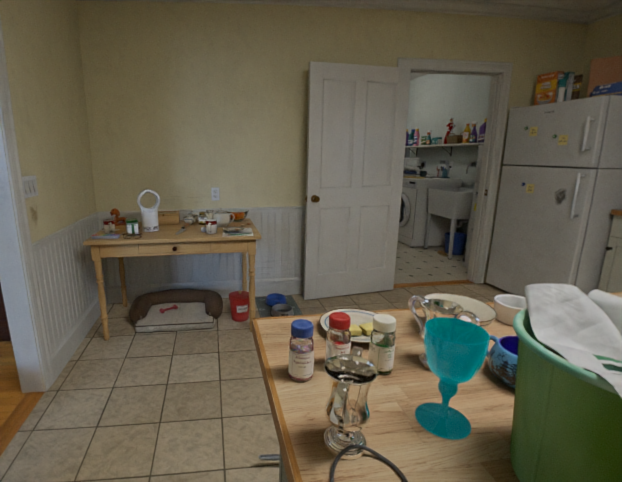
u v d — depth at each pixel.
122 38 2.725
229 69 2.855
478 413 0.517
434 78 5.376
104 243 2.326
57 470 1.454
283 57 2.875
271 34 2.826
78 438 1.630
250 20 2.787
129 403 1.873
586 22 3.040
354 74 2.829
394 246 3.281
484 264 3.486
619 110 2.313
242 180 3.069
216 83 2.870
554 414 0.344
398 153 3.080
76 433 1.661
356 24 2.872
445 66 3.009
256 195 3.110
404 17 2.895
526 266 2.971
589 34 3.054
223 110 2.923
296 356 0.593
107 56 2.743
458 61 3.004
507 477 0.408
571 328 0.393
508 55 3.052
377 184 3.108
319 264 3.141
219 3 2.737
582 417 0.318
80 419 1.753
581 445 0.323
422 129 5.760
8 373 2.133
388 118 2.989
